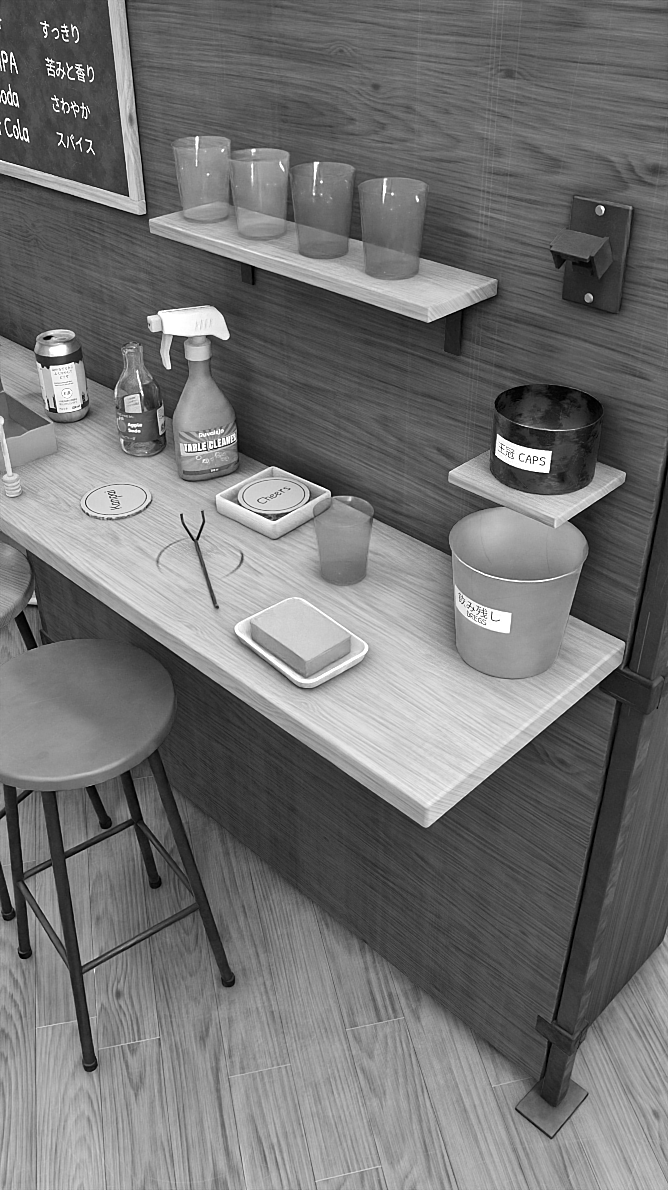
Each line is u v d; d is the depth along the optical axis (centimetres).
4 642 258.1
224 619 111.7
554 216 93.0
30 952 183.5
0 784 218.3
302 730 99.1
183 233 115.1
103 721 142.9
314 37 103.7
